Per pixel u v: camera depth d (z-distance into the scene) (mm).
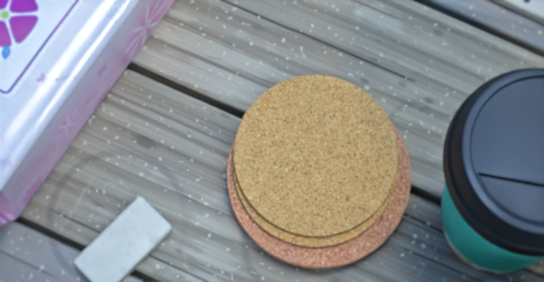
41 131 666
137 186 721
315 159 704
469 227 622
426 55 742
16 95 668
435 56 742
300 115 711
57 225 715
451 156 600
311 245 696
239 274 708
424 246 712
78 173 723
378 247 705
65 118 686
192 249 712
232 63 741
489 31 755
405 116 732
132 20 696
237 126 731
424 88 737
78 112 700
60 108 672
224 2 751
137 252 701
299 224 695
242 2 751
